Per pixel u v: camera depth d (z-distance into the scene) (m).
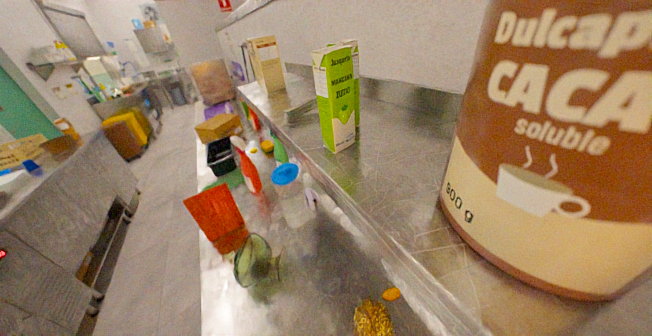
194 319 1.357
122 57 5.579
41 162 1.695
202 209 0.698
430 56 0.303
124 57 5.601
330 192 0.244
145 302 1.498
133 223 2.223
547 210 0.097
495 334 0.106
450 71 0.286
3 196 1.263
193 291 1.512
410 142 0.266
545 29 0.079
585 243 0.094
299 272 0.619
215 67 2.253
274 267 0.644
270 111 0.453
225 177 1.095
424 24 0.294
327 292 0.562
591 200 0.085
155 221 2.198
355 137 0.299
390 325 0.461
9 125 2.152
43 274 1.203
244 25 1.208
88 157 1.930
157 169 3.160
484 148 0.116
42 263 1.220
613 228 0.085
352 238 0.687
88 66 5.273
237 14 1.235
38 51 2.684
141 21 5.549
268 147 1.239
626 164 0.074
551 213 0.097
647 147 0.070
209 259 0.702
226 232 0.786
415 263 0.142
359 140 0.290
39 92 2.547
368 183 0.214
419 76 0.330
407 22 0.316
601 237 0.089
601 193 0.082
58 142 1.796
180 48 3.255
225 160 1.078
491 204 0.120
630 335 0.098
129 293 1.573
